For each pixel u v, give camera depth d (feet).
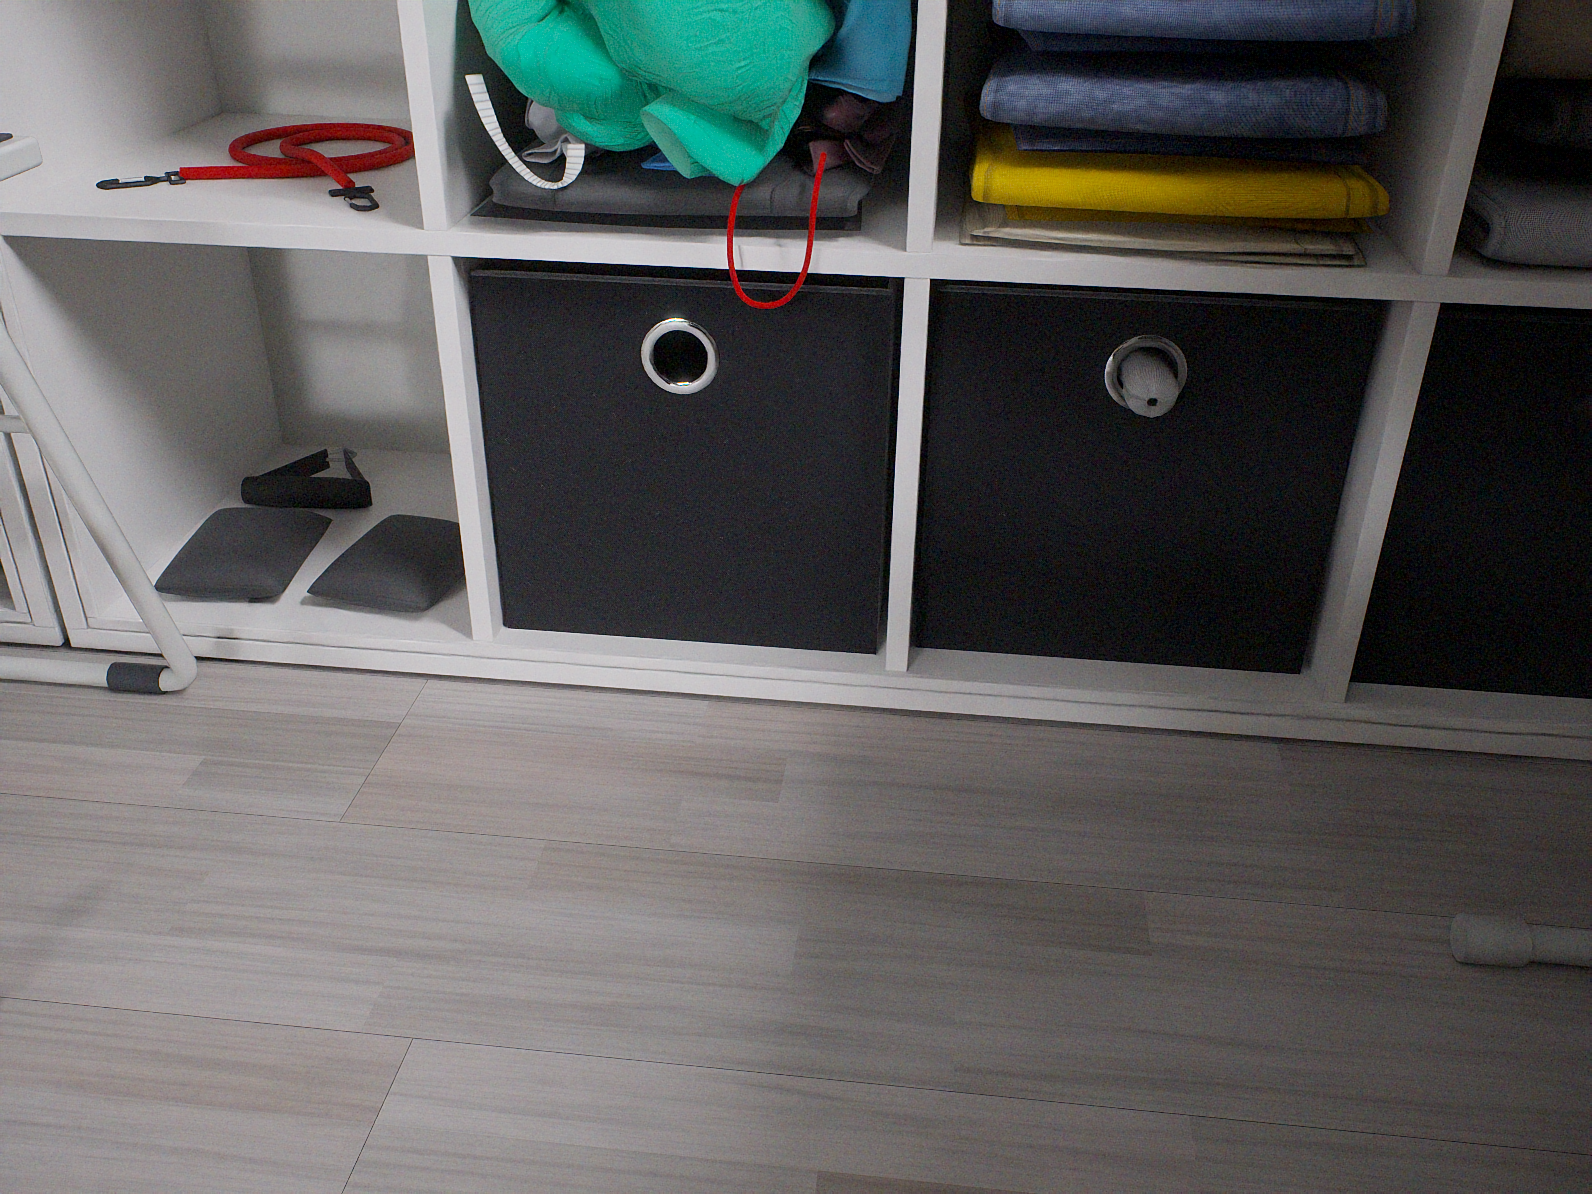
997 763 3.689
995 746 3.754
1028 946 3.112
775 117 3.130
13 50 3.512
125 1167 2.592
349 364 4.898
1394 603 3.689
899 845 3.401
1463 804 3.565
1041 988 3.004
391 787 3.571
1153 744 3.771
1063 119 3.179
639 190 3.285
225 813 3.474
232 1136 2.654
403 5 3.131
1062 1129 2.691
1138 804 3.549
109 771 3.614
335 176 3.676
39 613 4.039
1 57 3.470
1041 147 3.228
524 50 3.118
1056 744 3.765
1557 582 3.605
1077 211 3.297
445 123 3.310
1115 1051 2.858
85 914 3.163
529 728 3.799
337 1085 2.760
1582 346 3.310
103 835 3.397
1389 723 3.727
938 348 3.512
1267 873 3.330
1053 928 3.162
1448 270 3.157
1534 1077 2.813
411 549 4.110
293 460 4.960
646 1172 2.597
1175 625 3.814
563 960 3.058
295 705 3.879
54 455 3.206
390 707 3.876
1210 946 3.119
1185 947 3.115
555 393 3.629
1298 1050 2.866
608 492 3.750
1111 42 3.189
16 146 2.954
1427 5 3.242
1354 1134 2.689
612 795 3.554
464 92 3.421
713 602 3.883
